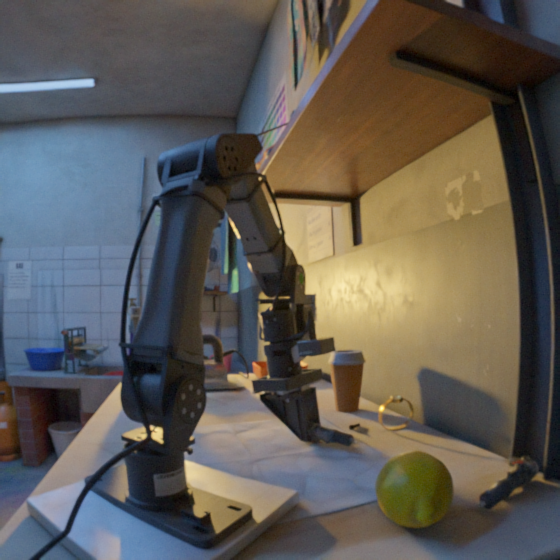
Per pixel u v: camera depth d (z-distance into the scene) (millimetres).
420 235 642
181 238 367
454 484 359
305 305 1217
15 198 2455
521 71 327
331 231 1043
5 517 1317
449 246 563
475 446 460
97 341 2553
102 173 2644
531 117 349
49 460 2019
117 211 2659
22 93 2103
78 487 336
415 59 333
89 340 2539
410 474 286
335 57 357
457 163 528
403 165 667
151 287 365
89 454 473
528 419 382
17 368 2386
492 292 469
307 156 636
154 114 2757
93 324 2554
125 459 311
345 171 711
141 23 1660
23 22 1500
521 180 398
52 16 1490
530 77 335
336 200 888
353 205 898
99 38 1722
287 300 591
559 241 343
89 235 2597
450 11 263
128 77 2182
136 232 2686
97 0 1438
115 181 2666
